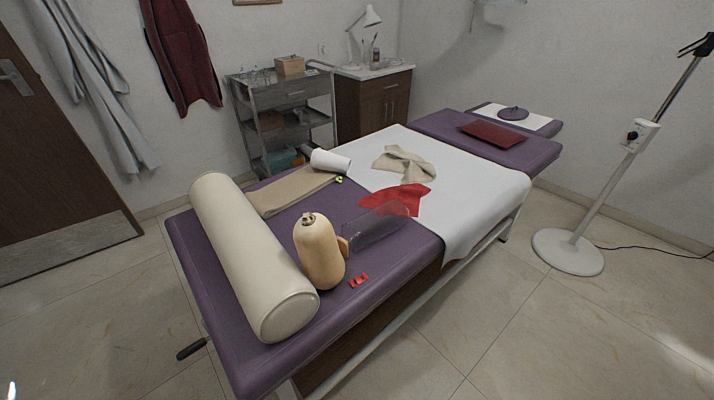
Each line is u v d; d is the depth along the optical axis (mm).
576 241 1693
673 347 1234
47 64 1336
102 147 1616
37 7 1179
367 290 712
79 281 1554
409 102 2861
